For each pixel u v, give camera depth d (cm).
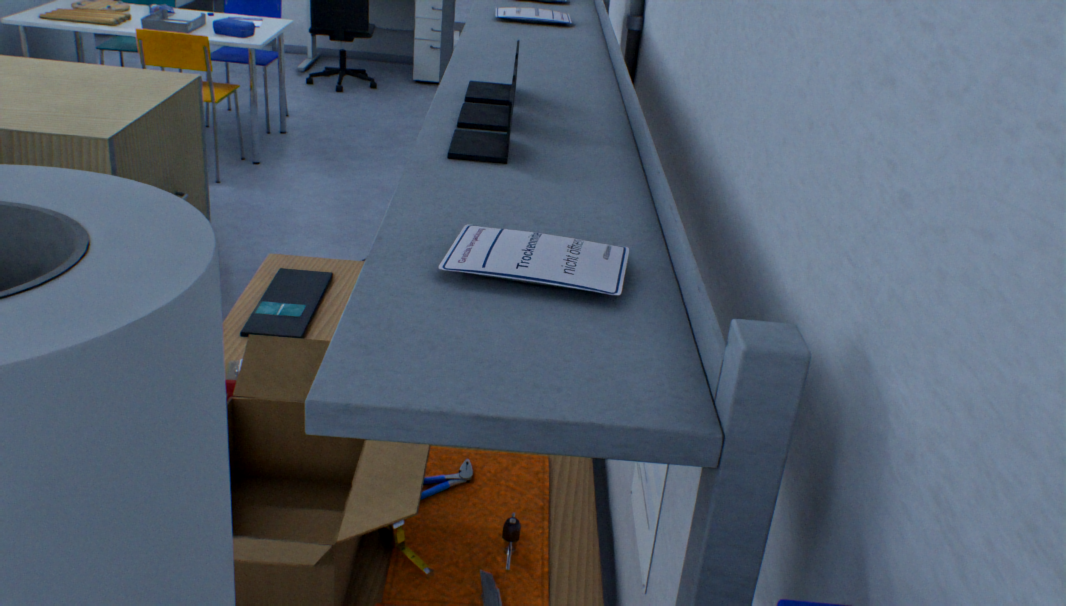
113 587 18.8
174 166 398.8
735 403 56.5
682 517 106.4
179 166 404.6
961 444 44.9
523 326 68.0
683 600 65.4
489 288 73.2
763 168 84.4
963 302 45.9
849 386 59.5
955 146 48.1
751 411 56.7
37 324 16.9
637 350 66.2
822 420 63.8
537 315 69.7
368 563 148.2
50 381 16.2
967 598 43.4
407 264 75.9
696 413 59.4
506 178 96.9
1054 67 40.0
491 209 88.5
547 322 68.8
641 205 92.9
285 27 596.9
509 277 72.7
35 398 16.2
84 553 18.0
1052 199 39.3
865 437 56.3
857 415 57.8
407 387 59.3
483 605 139.9
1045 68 40.7
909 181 53.2
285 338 165.0
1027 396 39.8
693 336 68.9
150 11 587.2
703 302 67.1
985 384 43.2
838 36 67.5
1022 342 40.5
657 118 152.1
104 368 16.9
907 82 54.7
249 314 217.7
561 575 149.3
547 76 139.7
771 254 79.5
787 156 77.3
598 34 173.4
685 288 74.0
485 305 70.5
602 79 140.9
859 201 60.5
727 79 102.6
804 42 75.5
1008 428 41.1
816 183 69.3
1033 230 40.4
